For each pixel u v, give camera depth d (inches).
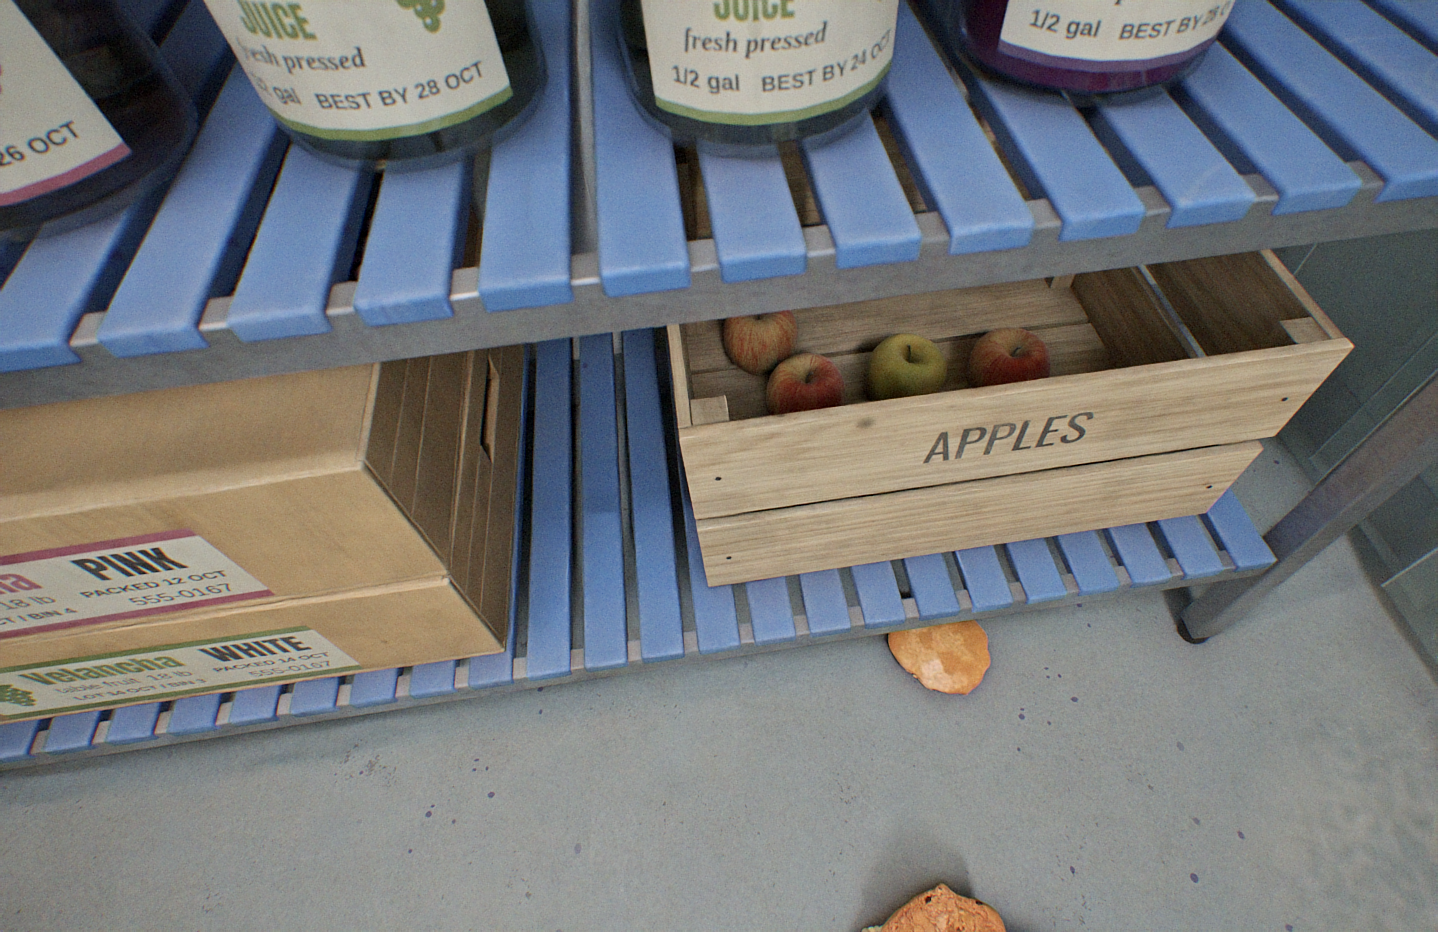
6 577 17.01
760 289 12.15
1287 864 26.90
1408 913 25.93
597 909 26.71
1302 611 32.44
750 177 12.66
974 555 25.86
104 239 12.19
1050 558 25.71
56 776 29.93
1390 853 27.01
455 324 11.79
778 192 12.39
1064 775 28.86
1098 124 13.78
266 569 18.54
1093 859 27.17
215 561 17.87
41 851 28.34
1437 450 20.22
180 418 16.92
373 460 16.61
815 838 27.83
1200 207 12.03
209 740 30.58
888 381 27.28
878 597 25.05
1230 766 28.87
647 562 26.07
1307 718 29.83
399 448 18.14
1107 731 29.76
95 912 27.11
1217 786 28.47
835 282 12.27
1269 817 27.80
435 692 23.73
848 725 30.19
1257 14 15.44
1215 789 28.41
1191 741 29.45
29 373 11.33
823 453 19.79
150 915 27.01
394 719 30.86
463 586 21.20
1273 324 21.61
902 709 30.50
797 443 19.24
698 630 24.57
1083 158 12.70
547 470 28.49
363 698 23.56
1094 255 12.65
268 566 18.45
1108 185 12.25
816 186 12.59
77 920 26.98
